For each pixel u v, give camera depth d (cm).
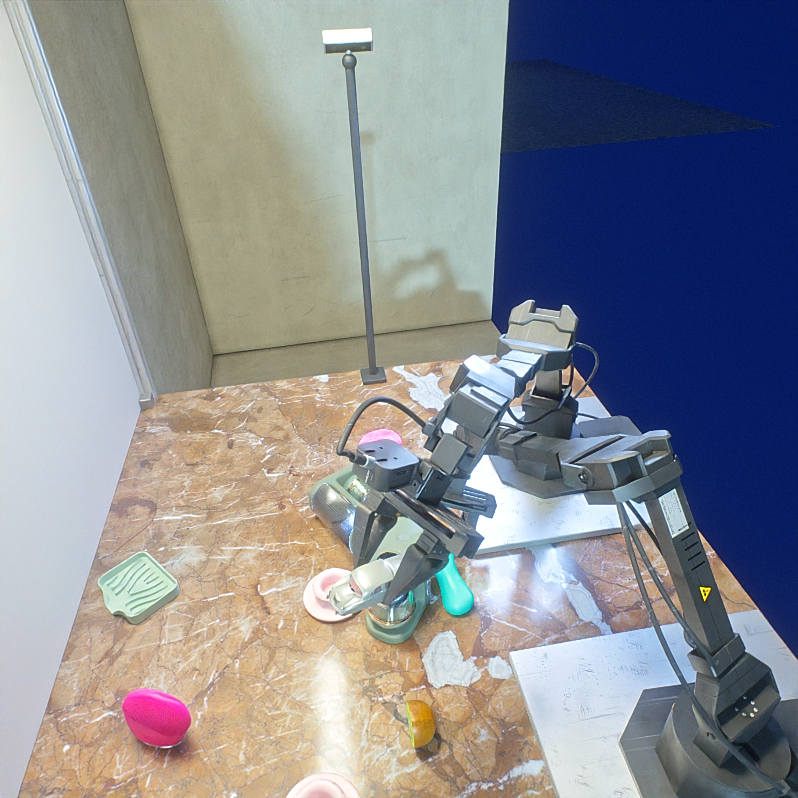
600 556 106.1
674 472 67.3
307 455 131.0
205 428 140.2
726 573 102.4
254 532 113.5
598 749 78.8
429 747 81.2
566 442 80.7
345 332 349.4
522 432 90.0
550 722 81.8
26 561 87.1
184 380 252.1
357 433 136.7
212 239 305.7
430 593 99.7
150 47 257.2
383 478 53.7
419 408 143.6
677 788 72.9
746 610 96.5
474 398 61.5
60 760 81.8
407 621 92.8
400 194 311.6
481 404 61.2
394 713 85.1
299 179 297.9
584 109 867.3
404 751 80.9
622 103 891.6
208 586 103.8
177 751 82.0
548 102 920.5
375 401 56.4
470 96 292.3
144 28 253.3
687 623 68.9
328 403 146.6
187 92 268.7
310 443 134.4
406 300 345.7
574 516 111.8
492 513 102.6
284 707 86.3
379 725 83.8
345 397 148.4
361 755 80.7
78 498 106.5
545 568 104.4
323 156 294.2
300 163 293.9
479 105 295.4
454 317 358.0
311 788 74.4
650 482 65.9
